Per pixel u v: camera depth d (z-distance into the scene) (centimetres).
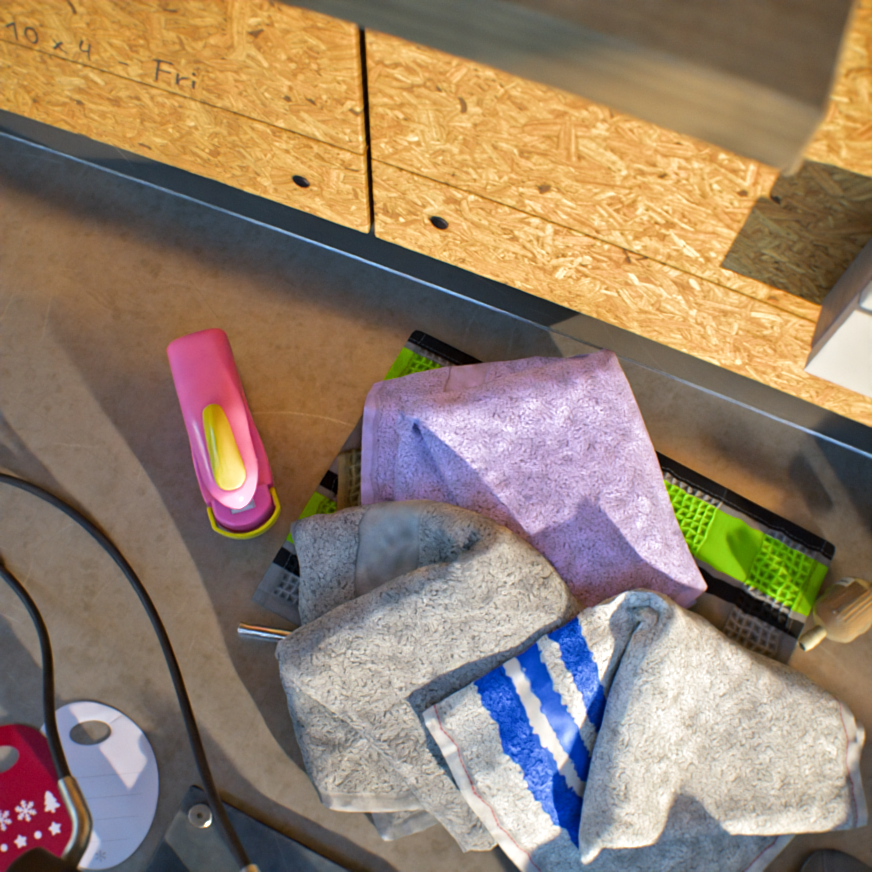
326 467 58.0
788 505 57.2
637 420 54.0
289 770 52.5
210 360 55.8
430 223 52.4
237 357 60.3
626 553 51.5
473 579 47.3
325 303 61.5
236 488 51.6
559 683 47.8
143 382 59.8
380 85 43.5
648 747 47.7
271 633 53.9
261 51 44.5
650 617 48.5
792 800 49.3
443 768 49.8
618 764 47.1
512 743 47.8
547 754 47.8
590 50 16.5
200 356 56.0
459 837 49.9
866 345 39.2
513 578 48.0
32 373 60.1
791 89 15.7
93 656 54.5
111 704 53.6
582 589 51.1
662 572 52.2
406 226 53.6
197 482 57.8
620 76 16.7
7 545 56.5
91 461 58.2
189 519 57.0
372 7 17.6
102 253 62.8
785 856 50.9
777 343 49.0
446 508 49.8
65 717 53.3
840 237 40.0
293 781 52.4
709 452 58.3
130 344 60.6
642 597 49.1
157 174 62.8
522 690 48.0
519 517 51.3
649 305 50.9
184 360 56.0
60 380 59.9
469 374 56.5
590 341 60.1
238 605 55.4
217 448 51.7
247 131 51.1
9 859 50.8
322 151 50.1
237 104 49.2
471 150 45.2
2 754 52.7
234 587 55.8
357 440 58.3
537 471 52.0
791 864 50.8
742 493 57.5
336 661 49.0
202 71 47.7
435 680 49.7
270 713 53.5
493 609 47.8
